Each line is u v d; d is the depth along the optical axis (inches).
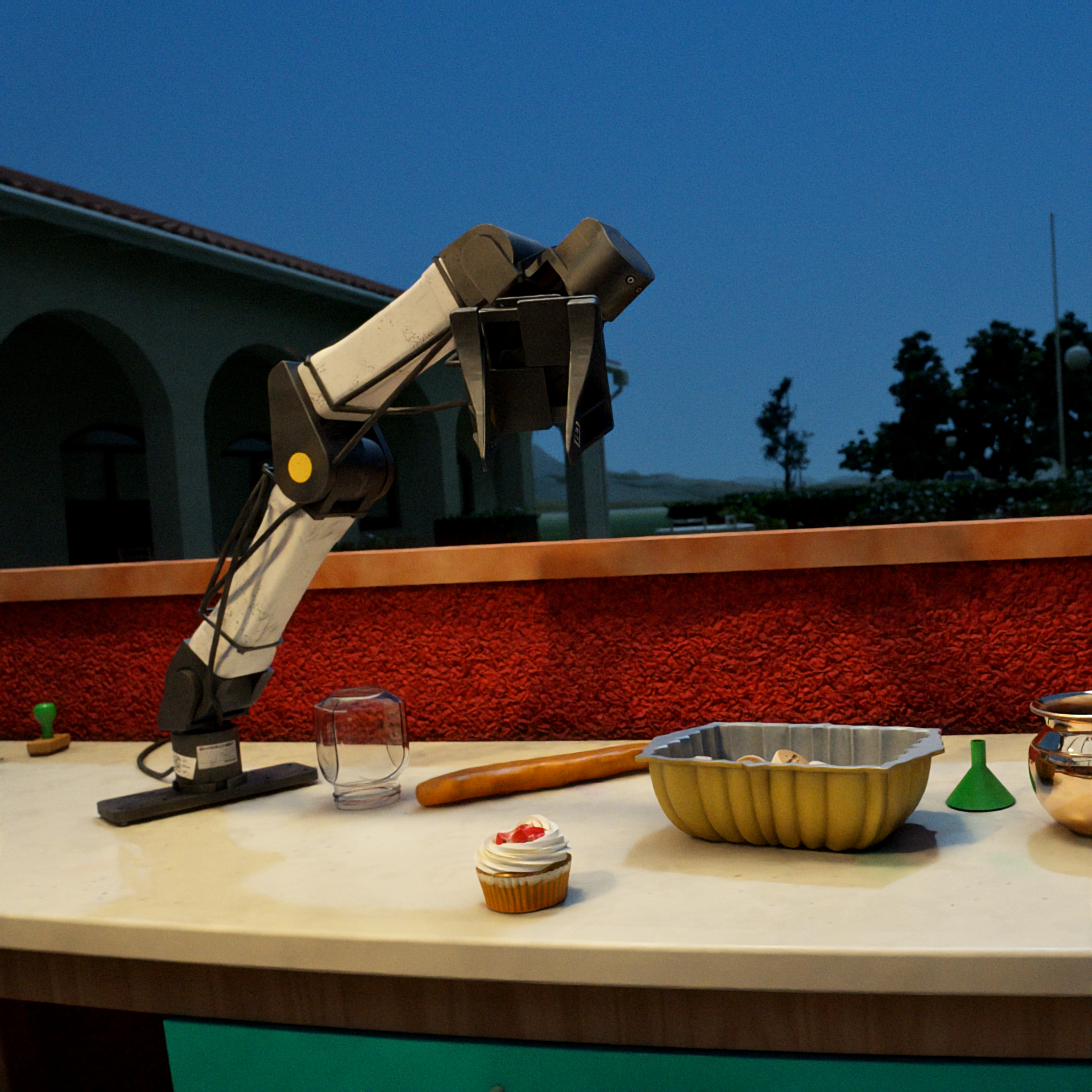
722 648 50.00
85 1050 57.58
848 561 48.33
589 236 34.81
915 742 35.61
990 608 47.99
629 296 35.16
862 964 25.49
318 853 34.55
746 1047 27.85
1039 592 47.61
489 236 35.25
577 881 31.07
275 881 31.87
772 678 49.74
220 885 31.61
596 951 26.52
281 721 53.89
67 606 55.52
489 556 50.95
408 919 28.50
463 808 39.45
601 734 51.22
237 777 41.55
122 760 49.88
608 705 51.06
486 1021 28.98
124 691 55.31
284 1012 29.99
